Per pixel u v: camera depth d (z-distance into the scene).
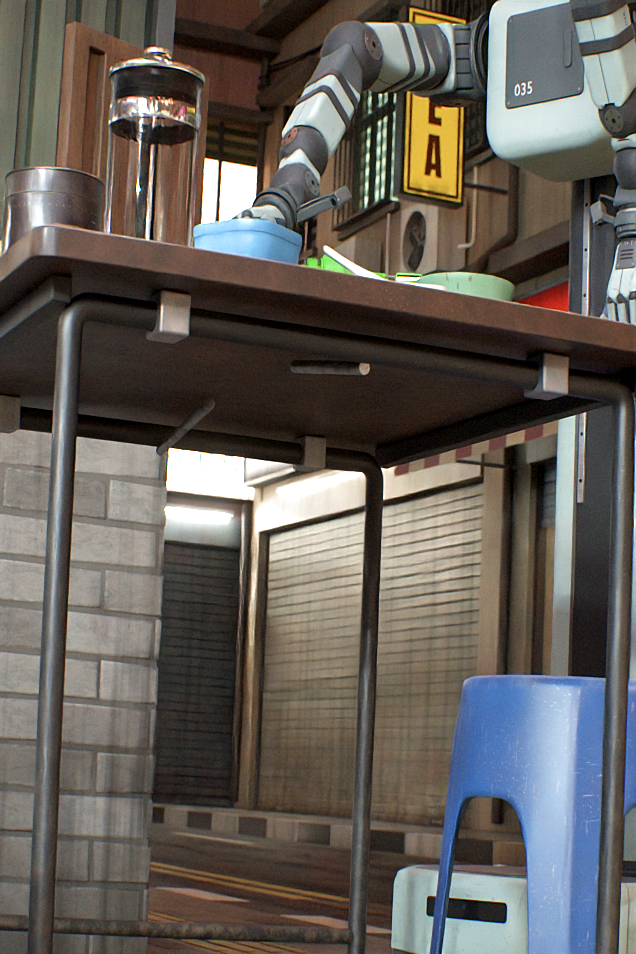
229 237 2.009
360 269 2.095
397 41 2.965
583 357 2.137
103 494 4.040
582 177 3.078
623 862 2.951
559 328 2.064
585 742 2.312
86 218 2.210
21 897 3.904
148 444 2.638
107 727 4.006
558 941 2.272
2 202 4.113
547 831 2.301
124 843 4.003
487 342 2.097
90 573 4.017
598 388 2.151
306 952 4.857
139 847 4.010
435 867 2.949
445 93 3.121
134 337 2.176
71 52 2.443
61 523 1.900
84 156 2.461
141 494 4.072
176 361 2.288
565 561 3.083
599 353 2.113
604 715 2.143
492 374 2.101
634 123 2.704
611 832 2.117
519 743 2.335
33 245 1.860
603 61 2.680
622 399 2.163
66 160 2.426
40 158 4.154
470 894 2.747
